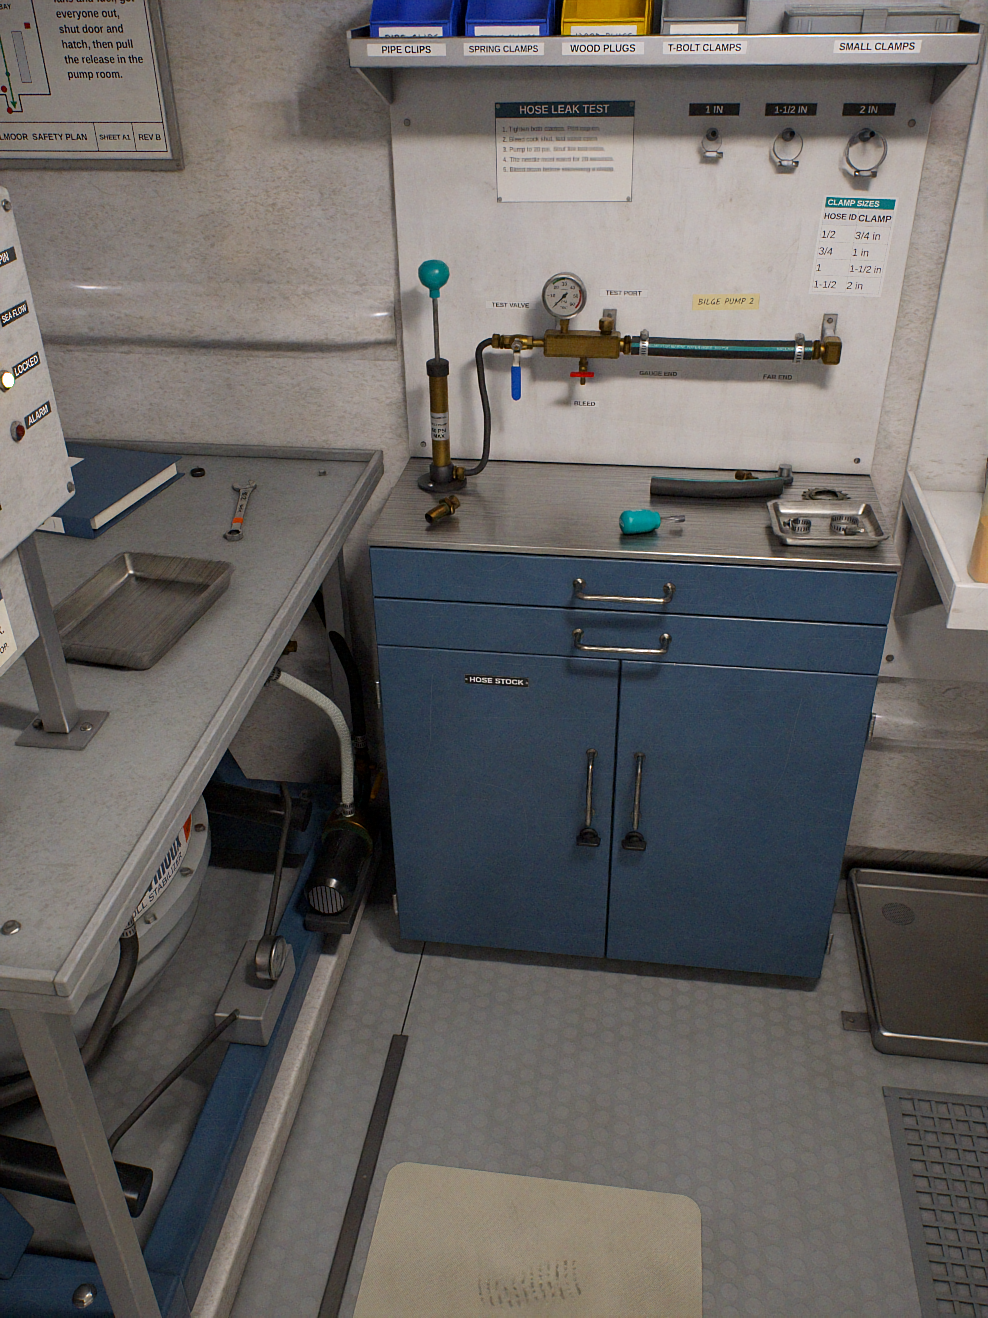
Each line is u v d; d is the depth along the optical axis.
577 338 1.717
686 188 1.658
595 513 1.738
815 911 1.930
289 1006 1.870
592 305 1.765
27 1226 1.488
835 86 1.564
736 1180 1.752
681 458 1.874
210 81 1.690
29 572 1.177
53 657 1.236
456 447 1.920
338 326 1.817
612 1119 1.847
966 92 1.562
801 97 1.576
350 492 1.857
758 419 1.822
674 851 1.905
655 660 1.716
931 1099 1.863
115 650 1.379
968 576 1.589
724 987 2.077
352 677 2.055
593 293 1.755
